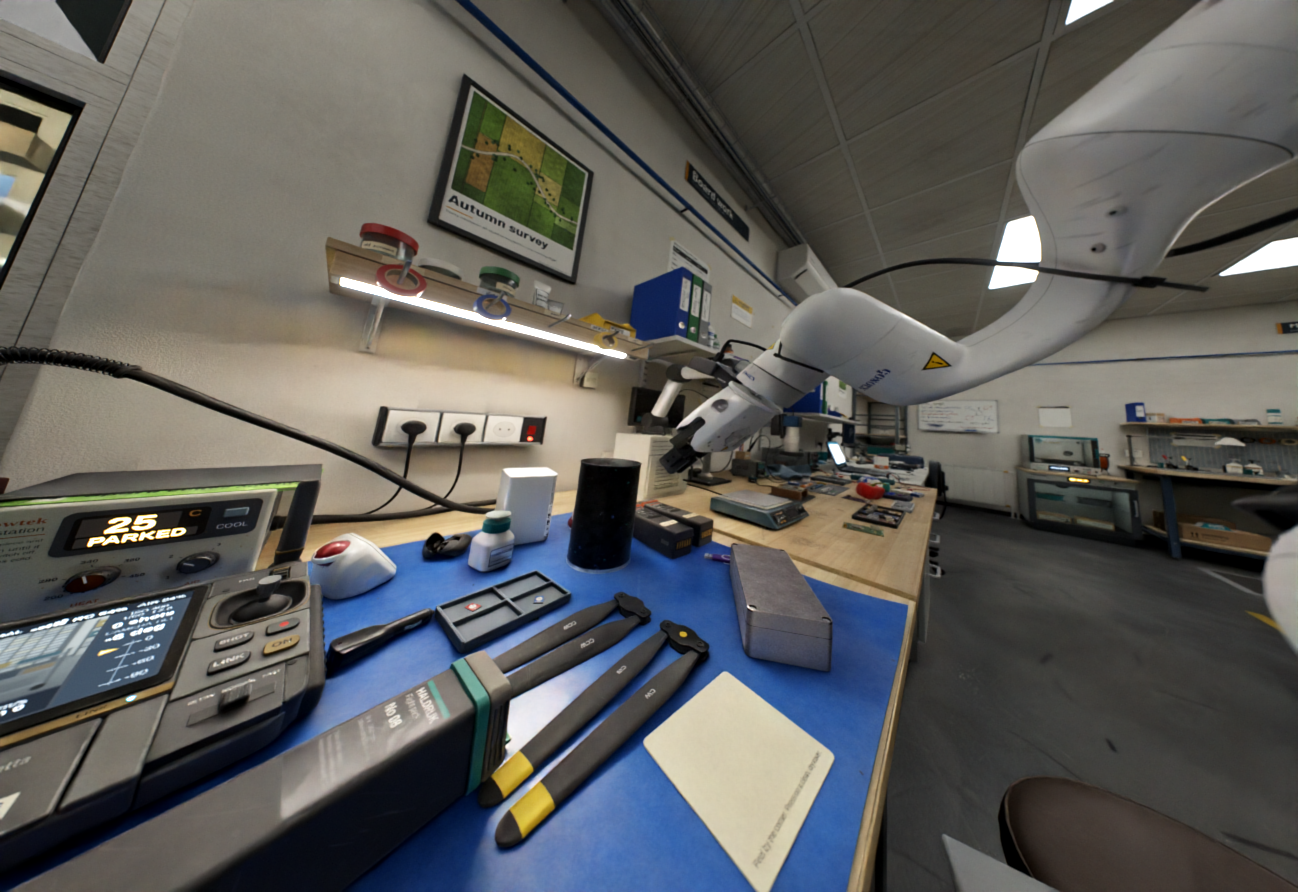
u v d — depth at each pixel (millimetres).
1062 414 3284
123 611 228
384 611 325
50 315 426
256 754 188
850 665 292
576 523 458
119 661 196
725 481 1194
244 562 361
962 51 1085
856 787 191
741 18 1035
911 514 899
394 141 641
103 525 304
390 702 180
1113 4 939
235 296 493
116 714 172
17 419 410
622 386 1082
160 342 445
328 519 500
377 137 622
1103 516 2990
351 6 597
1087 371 3228
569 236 926
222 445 482
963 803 671
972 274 2512
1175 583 1908
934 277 2597
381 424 580
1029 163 152
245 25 505
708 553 527
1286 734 895
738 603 354
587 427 973
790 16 1022
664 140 1273
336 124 580
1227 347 2734
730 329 1640
